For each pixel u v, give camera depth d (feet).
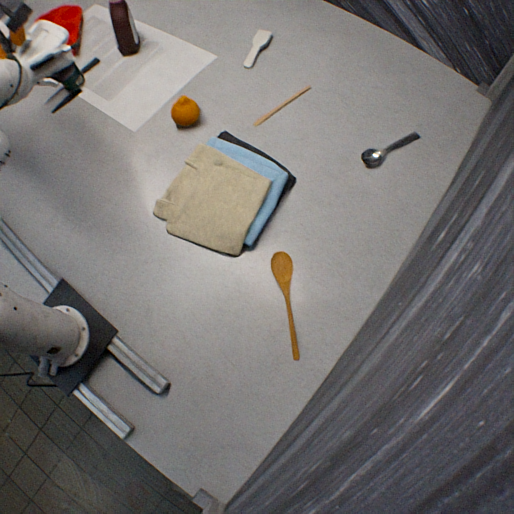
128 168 2.845
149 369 2.325
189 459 2.255
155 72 3.135
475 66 2.977
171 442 2.285
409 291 1.802
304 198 2.765
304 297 2.560
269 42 3.236
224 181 2.630
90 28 3.370
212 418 2.335
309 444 1.518
